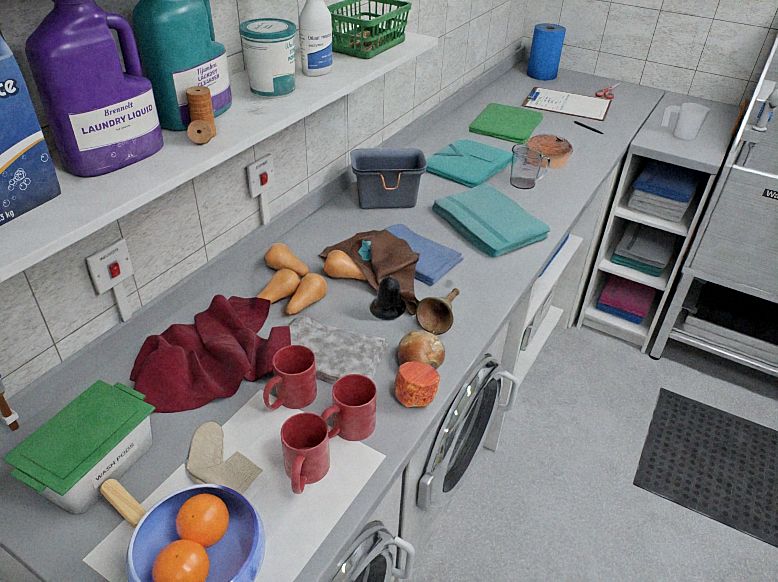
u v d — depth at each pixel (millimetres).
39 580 970
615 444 2267
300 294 1412
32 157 866
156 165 1009
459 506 2051
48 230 853
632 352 2651
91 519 1013
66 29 855
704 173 2547
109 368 1276
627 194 2491
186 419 1179
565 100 2480
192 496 988
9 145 831
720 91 2514
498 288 1521
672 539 1980
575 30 2686
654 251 2491
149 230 1293
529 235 1649
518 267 1592
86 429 1034
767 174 1994
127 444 1051
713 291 2698
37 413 1180
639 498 2094
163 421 1173
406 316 1430
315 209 1776
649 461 2207
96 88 905
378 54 1472
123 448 1044
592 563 1910
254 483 1073
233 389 1232
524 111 2339
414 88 2089
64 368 1198
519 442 2262
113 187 949
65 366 1198
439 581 1853
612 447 2256
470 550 1932
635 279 2489
